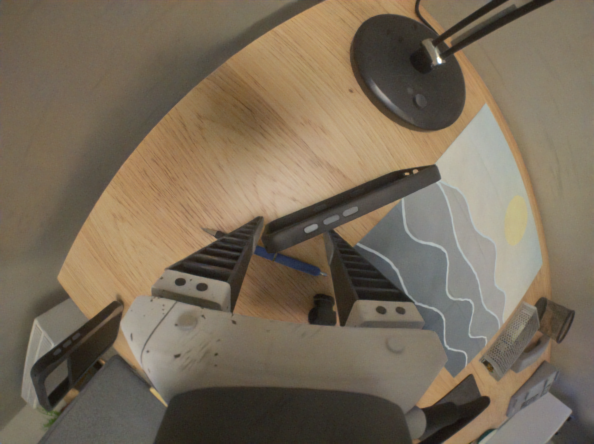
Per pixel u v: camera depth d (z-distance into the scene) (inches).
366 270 4.36
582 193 6.43
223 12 6.90
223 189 8.62
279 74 8.19
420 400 11.65
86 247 8.24
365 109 8.71
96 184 9.64
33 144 4.19
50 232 7.91
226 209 8.74
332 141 8.77
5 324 5.92
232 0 6.51
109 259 8.46
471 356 11.55
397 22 7.51
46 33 2.10
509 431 15.08
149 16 4.60
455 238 9.91
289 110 8.45
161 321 2.06
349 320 3.37
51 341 8.61
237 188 8.67
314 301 9.22
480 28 4.49
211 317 2.31
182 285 2.90
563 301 11.19
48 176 5.83
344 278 4.11
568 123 5.46
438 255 9.92
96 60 4.39
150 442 13.86
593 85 2.91
